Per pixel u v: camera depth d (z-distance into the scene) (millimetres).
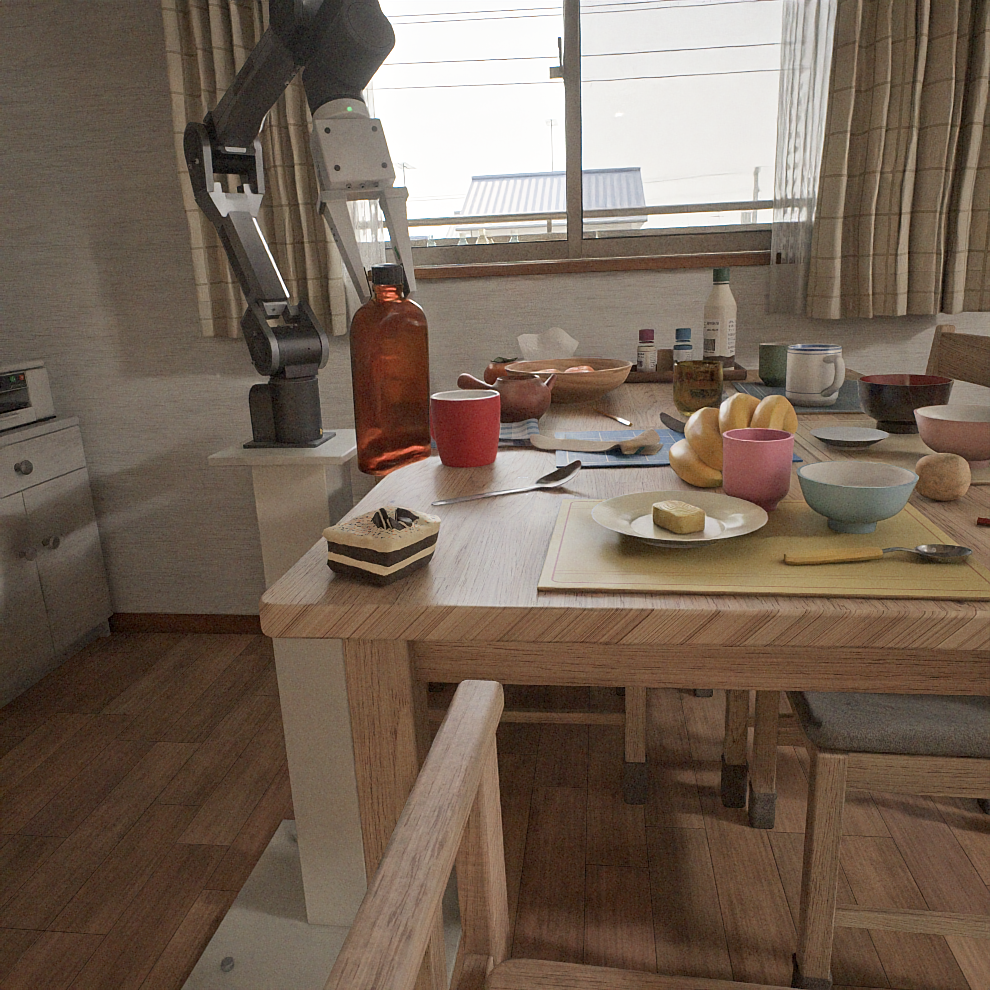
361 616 606
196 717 1864
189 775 1644
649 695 1878
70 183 2016
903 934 1185
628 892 1287
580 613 584
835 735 927
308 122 1762
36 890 1345
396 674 675
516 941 1202
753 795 1402
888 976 1117
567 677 677
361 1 787
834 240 1715
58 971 1182
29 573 1973
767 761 1383
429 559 680
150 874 1370
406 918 338
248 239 1057
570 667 675
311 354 1034
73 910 1298
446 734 473
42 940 1240
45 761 1714
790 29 1721
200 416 2142
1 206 2053
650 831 1424
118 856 1417
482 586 633
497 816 537
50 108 1972
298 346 1019
